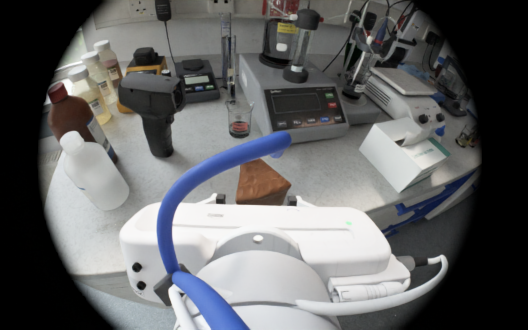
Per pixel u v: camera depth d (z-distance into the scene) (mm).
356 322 896
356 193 359
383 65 663
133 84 255
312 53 874
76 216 273
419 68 983
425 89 527
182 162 370
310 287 75
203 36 699
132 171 345
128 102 273
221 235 135
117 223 277
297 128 403
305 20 342
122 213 289
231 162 66
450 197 1050
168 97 264
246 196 260
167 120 312
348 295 99
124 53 652
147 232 114
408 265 122
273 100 404
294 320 57
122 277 336
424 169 318
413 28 543
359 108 471
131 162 358
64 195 293
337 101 441
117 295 437
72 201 288
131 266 112
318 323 59
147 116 292
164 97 264
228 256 87
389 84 550
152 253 108
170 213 73
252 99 464
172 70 632
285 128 395
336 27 806
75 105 248
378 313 924
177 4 556
